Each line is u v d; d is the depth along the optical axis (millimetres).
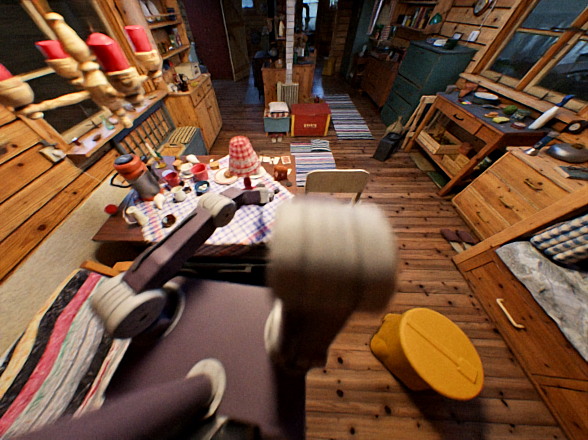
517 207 1372
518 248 1099
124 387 374
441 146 2075
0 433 536
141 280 365
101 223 1094
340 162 2513
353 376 1091
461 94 1884
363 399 1028
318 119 2755
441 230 1723
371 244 110
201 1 4191
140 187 1025
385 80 3114
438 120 2523
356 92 4334
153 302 377
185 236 425
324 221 121
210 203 478
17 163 1012
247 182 1008
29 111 510
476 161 1649
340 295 111
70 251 940
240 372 383
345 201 2030
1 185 955
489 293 1266
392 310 1313
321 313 144
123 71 483
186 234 428
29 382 596
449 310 1301
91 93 607
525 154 1348
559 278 963
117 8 1613
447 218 1831
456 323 1249
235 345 414
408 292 1390
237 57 4979
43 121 1121
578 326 866
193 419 331
